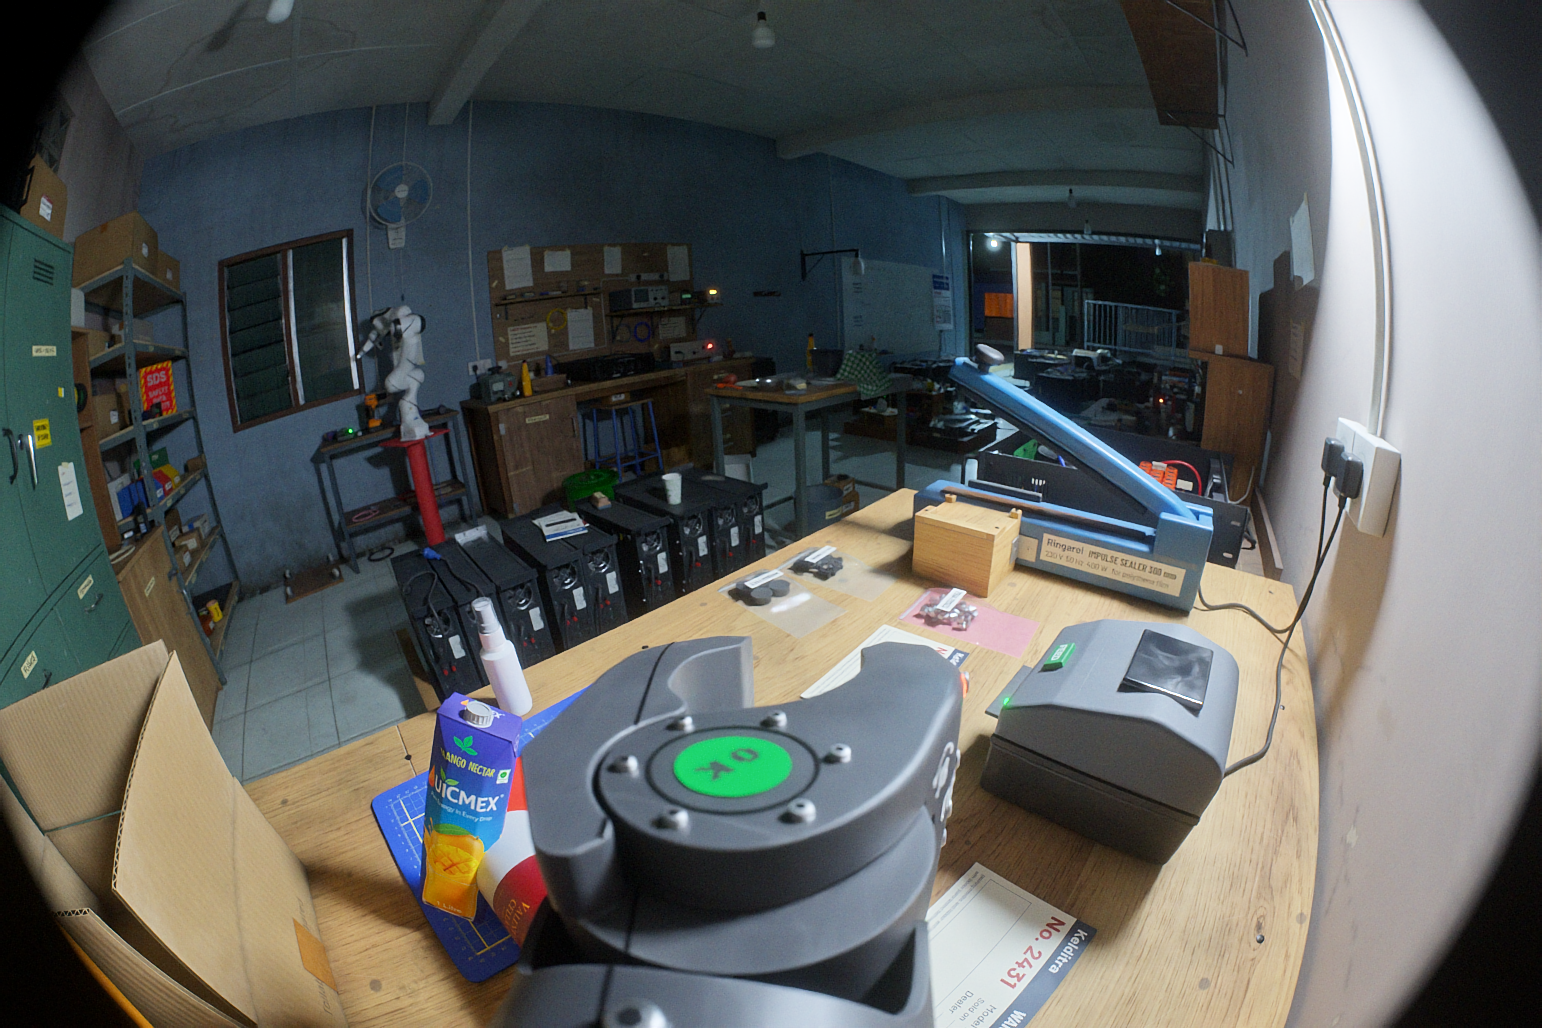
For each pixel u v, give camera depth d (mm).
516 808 342
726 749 82
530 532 1948
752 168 4730
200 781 148
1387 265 210
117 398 1066
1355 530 328
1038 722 310
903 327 7157
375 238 2605
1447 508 132
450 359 3251
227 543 2185
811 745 83
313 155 2044
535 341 3675
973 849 310
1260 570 716
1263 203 841
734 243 4812
